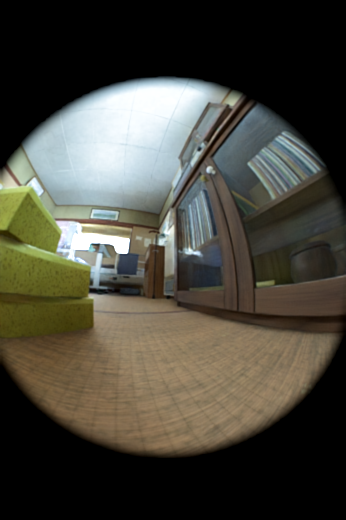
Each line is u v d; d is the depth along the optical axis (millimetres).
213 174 288
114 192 2122
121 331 181
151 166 1548
